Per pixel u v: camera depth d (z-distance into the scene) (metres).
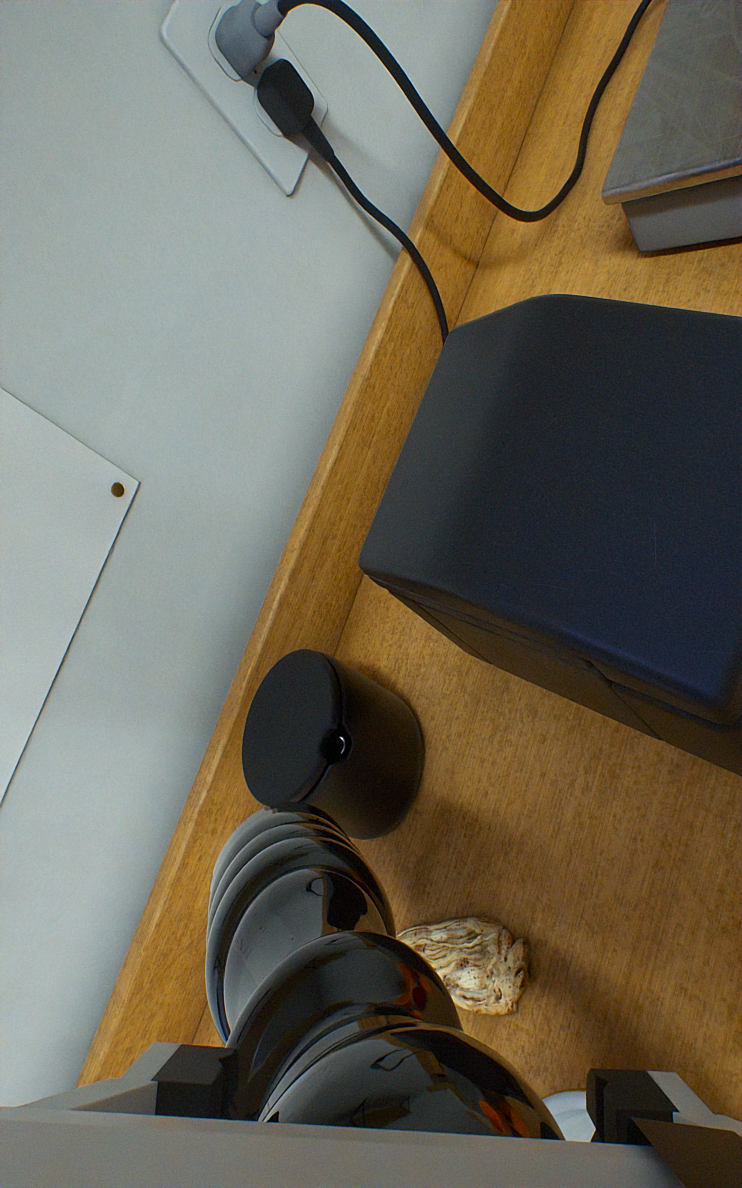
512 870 0.365
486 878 0.373
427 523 0.306
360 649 0.505
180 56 0.407
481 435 0.299
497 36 0.555
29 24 0.355
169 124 0.413
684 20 0.421
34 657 0.397
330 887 0.200
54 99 0.368
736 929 0.289
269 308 0.479
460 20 0.571
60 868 0.428
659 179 0.388
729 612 0.227
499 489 0.282
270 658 0.478
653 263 0.449
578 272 0.493
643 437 0.259
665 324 0.269
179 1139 0.062
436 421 0.339
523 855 0.364
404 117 0.542
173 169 0.419
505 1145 0.064
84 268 0.390
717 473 0.242
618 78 0.541
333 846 0.218
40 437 0.383
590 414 0.273
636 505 0.253
